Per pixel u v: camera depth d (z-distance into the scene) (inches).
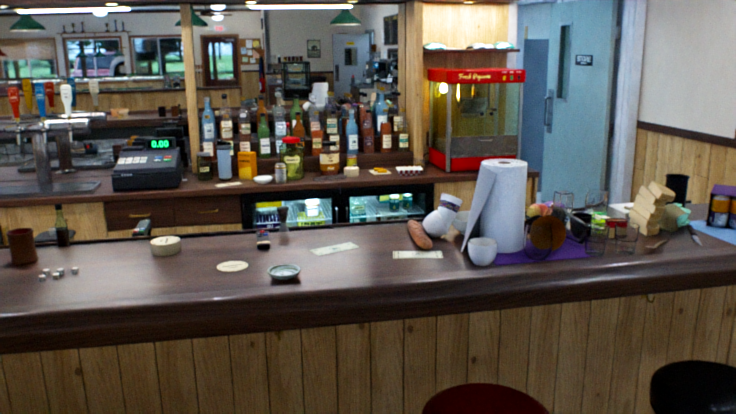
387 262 75.20
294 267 71.83
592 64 198.03
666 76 173.84
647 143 184.59
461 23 170.60
